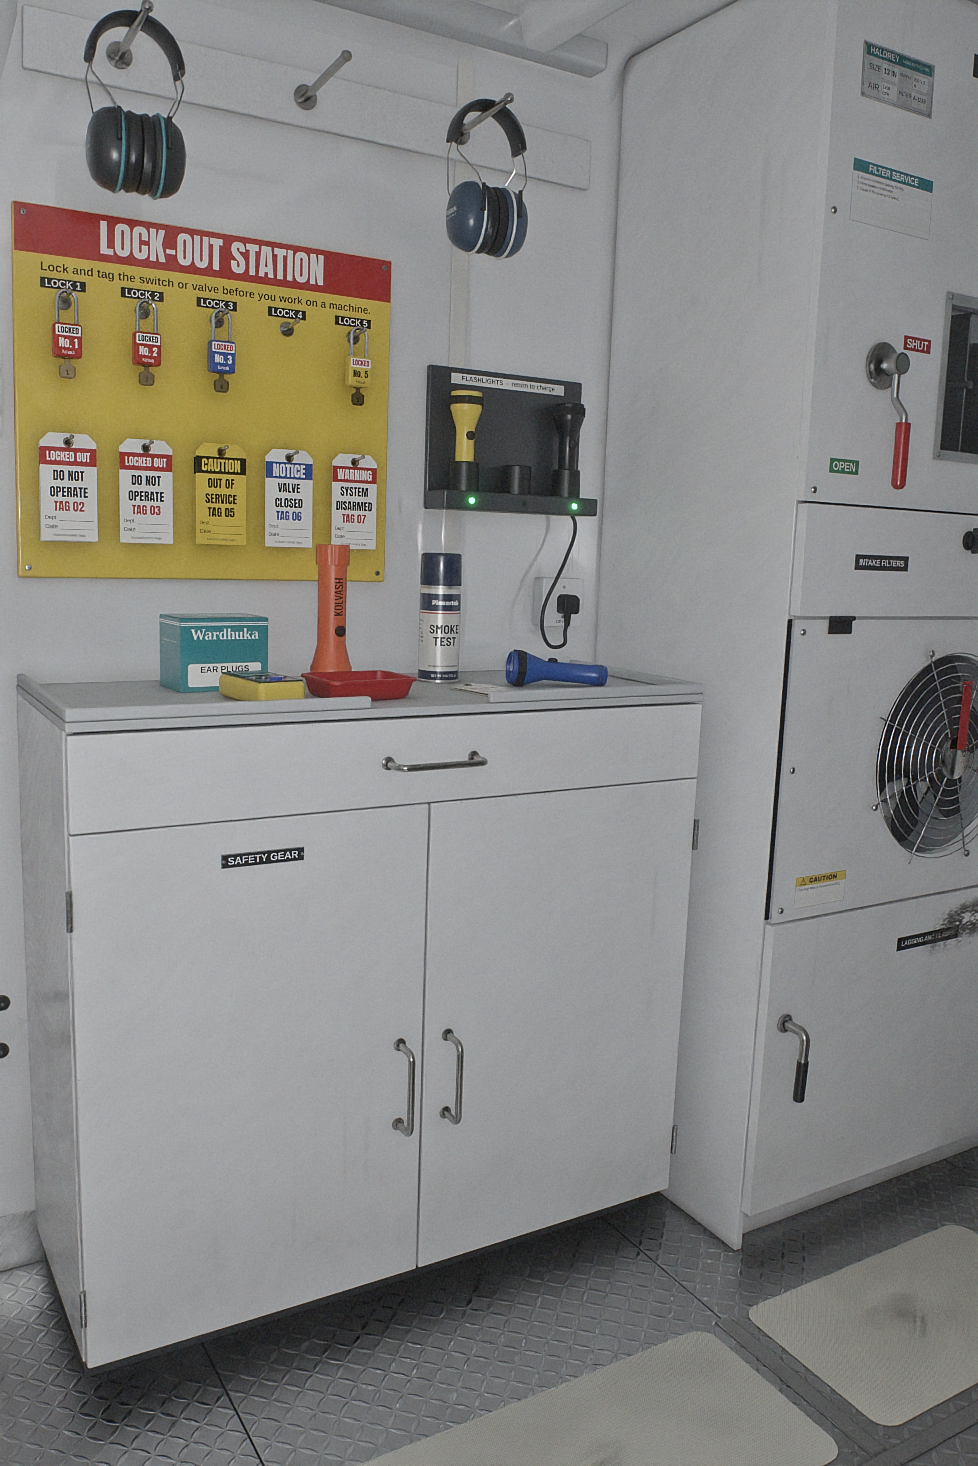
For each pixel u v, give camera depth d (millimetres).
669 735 1773
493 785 1624
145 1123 1439
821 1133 1893
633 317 1968
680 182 1845
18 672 1618
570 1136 1800
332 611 1701
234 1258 1532
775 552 1710
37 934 1570
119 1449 1401
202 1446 1412
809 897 1791
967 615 1874
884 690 1805
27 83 1503
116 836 1364
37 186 1530
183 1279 1499
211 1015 1462
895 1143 2001
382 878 1557
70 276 1559
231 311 1677
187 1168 1477
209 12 1604
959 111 1695
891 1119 1983
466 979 1652
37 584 1612
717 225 1777
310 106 1682
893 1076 1967
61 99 1527
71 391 1583
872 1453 1435
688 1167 1956
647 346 1940
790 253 1650
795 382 1657
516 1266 1804
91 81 1533
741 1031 1826
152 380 1612
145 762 1368
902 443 1659
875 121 1614
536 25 1760
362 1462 1399
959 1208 2002
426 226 1822
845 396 1665
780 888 1756
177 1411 1469
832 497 1683
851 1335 1660
